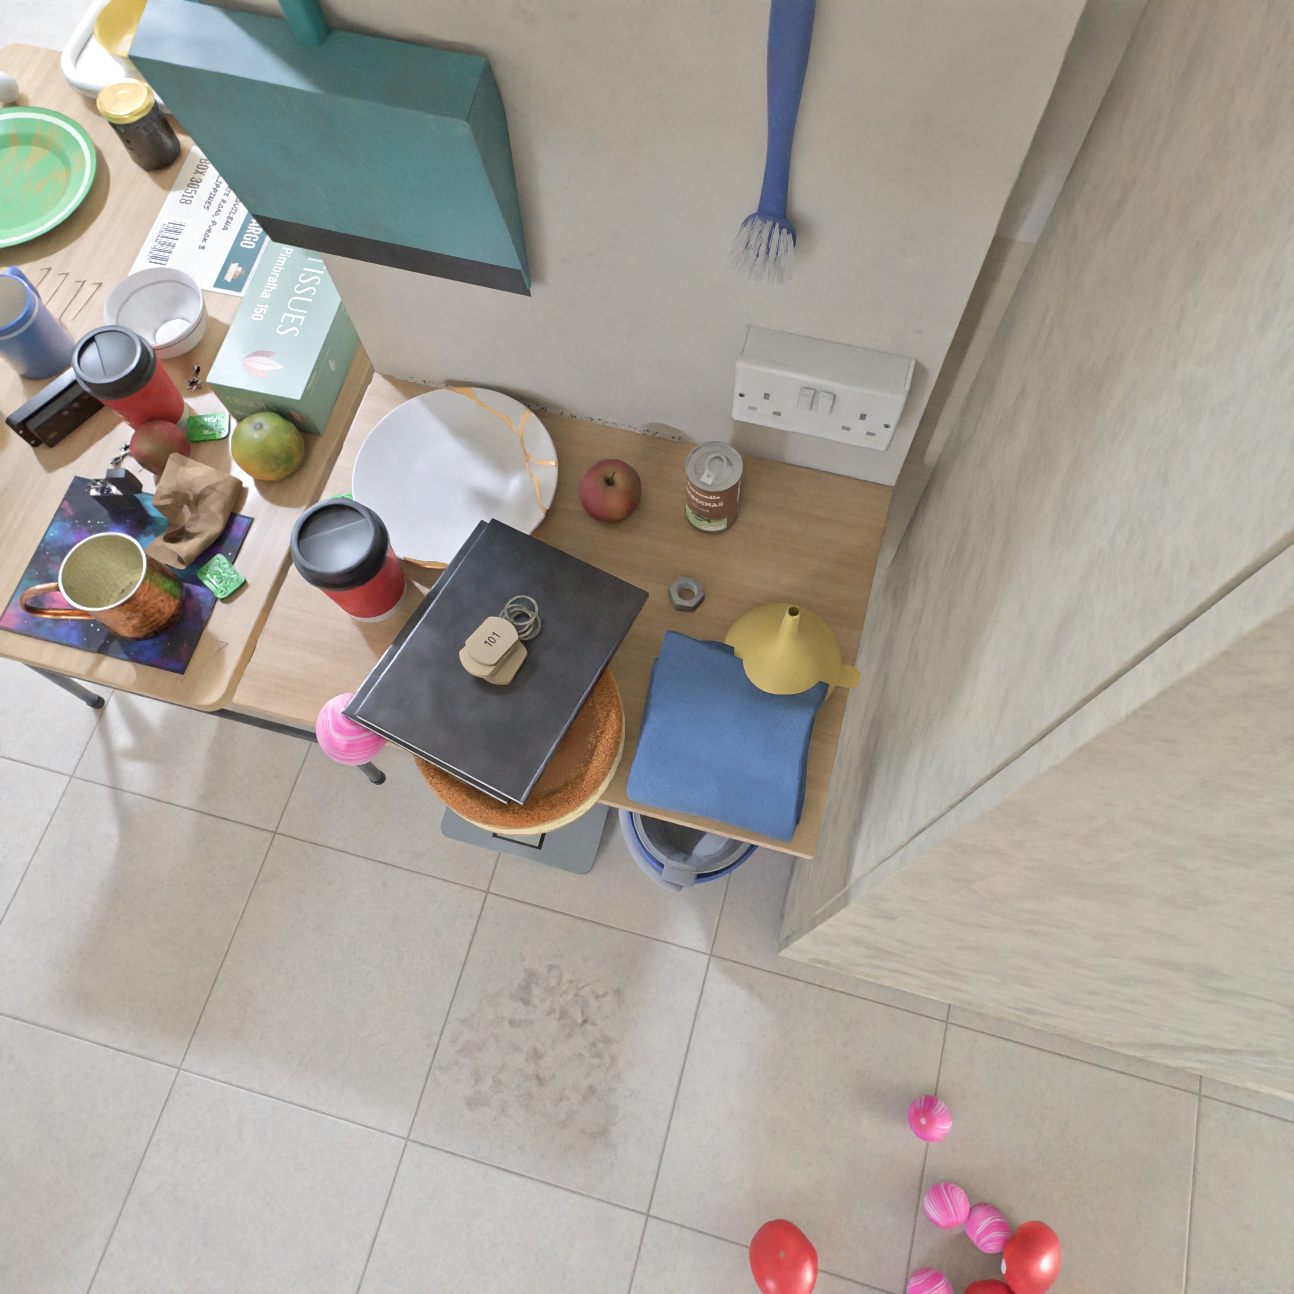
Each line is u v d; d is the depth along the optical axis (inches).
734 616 38.58
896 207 27.50
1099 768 15.46
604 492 38.11
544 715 34.43
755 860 68.76
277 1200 62.40
